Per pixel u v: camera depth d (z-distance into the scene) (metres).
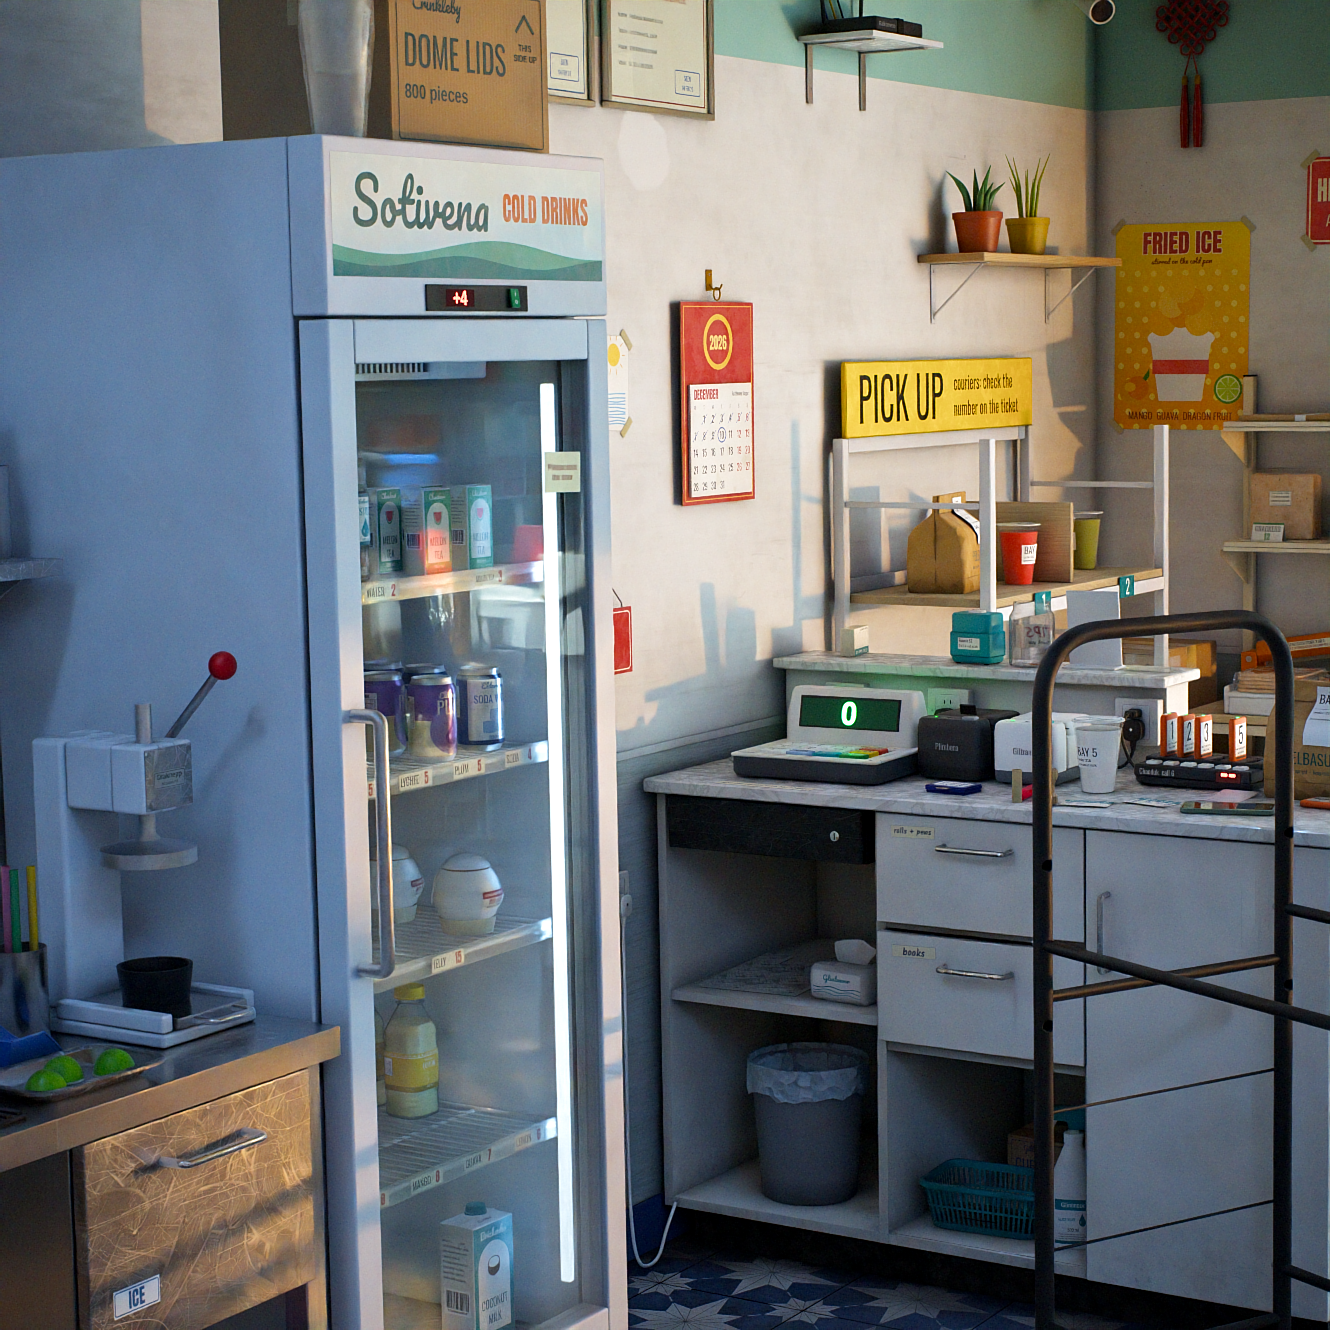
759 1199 5.229
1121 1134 4.718
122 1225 3.159
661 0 5.115
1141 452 6.768
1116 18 6.691
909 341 5.993
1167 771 4.937
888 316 5.909
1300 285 6.511
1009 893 4.788
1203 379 6.661
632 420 5.105
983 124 6.244
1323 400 6.509
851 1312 4.906
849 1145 5.191
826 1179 5.173
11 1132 3.003
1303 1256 4.563
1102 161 6.747
